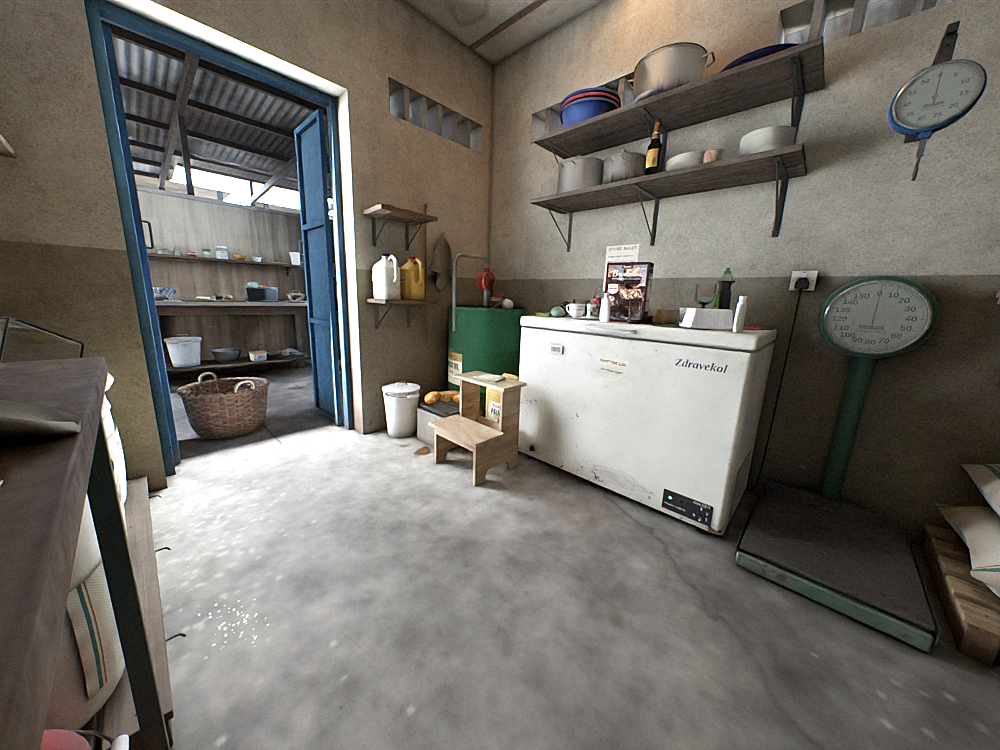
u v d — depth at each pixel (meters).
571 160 1.952
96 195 1.377
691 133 1.830
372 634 0.997
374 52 2.033
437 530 1.444
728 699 0.864
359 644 0.967
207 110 3.422
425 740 0.765
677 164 1.637
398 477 1.848
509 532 1.448
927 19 1.278
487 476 1.889
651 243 2.029
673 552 1.365
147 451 1.607
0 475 0.207
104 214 1.400
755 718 0.826
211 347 3.750
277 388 3.412
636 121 1.800
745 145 1.501
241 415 2.229
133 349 1.520
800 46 1.261
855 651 0.996
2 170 1.218
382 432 2.432
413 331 2.533
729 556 1.354
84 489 0.237
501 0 2.079
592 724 0.804
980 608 1.014
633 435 1.587
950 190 1.289
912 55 1.311
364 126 2.059
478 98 2.611
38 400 0.338
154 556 1.125
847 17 2.245
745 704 0.855
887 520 1.390
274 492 1.673
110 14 1.420
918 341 1.314
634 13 1.947
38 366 0.471
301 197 2.453
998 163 1.213
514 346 2.475
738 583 1.224
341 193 2.158
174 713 0.797
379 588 1.152
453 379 2.538
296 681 0.871
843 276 1.508
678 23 1.810
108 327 1.457
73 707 0.649
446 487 1.768
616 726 0.802
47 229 1.306
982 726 0.826
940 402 1.367
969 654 0.991
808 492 1.554
